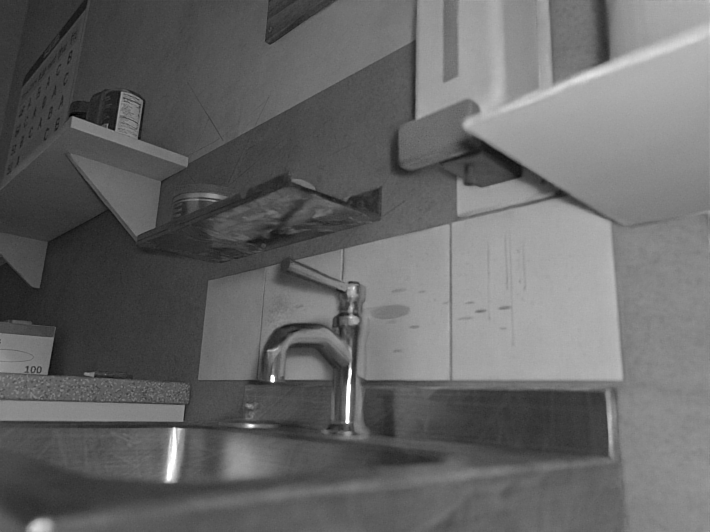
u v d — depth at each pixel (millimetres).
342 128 704
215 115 968
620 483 388
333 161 704
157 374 930
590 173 329
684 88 240
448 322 520
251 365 731
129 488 187
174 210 732
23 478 194
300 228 658
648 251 412
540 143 295
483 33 454
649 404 392
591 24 483
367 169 655
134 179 1033
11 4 2516
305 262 692
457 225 534
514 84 451
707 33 206
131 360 1013
